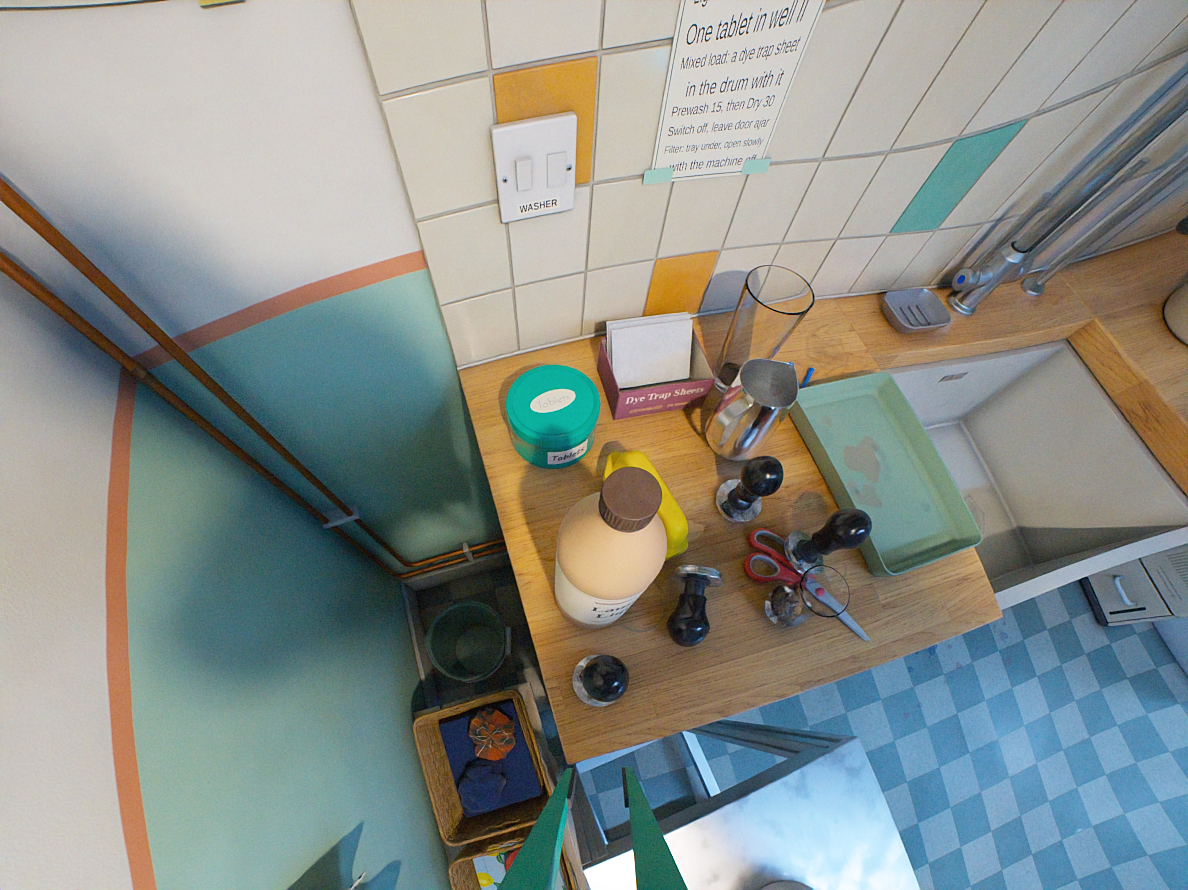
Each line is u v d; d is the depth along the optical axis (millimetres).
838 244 462
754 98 294
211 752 411
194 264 330
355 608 916
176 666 396
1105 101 364
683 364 514
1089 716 1201
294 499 711
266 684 539
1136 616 1150
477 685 1366
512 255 414
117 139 236
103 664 314
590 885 467
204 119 240
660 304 526
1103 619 1240
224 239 319
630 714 454
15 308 281
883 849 451
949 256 500
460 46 235
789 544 452
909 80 302
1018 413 666
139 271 316
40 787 237
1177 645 1207
